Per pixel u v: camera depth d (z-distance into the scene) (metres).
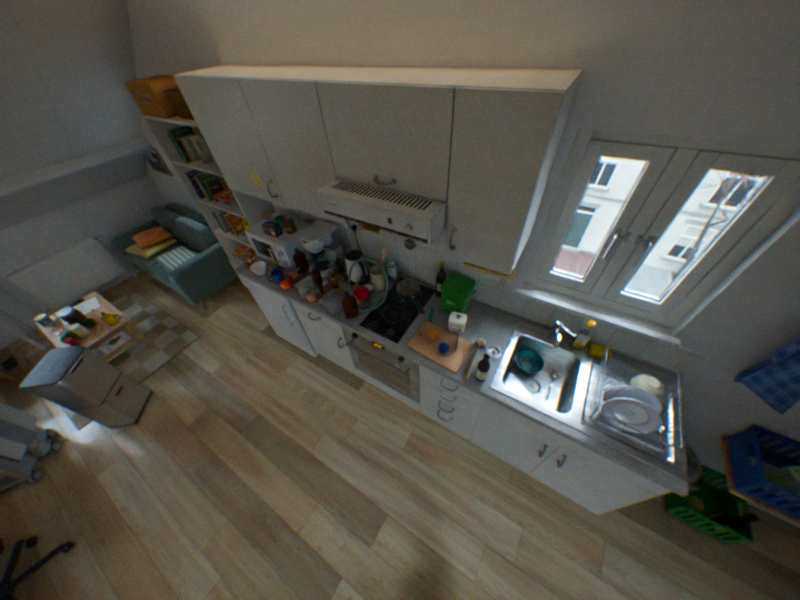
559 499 1.843
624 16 0.830
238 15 1.495
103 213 3.384
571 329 1.629
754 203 0.972
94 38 1.914
